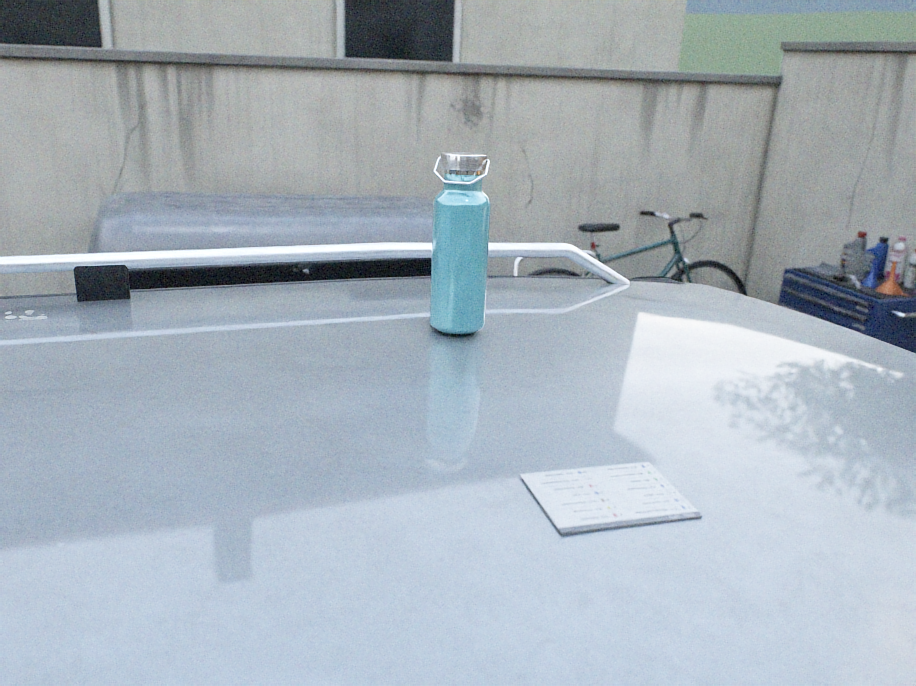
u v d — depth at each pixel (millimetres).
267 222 3510
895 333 4005
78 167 3984
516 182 4780
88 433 714
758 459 737
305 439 721
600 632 511
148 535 576
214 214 3471
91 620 494
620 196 5043
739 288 5085
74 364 873
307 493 637
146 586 525
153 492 628
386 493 643
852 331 1250
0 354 899
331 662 474
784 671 491
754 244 5473
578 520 618
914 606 558
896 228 4408
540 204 4879
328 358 917
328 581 540
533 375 892
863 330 4007
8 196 3924
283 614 508
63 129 3908
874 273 4166
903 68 4291
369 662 476
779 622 531
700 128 5074
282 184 4336
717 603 544
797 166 5052
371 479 662
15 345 931
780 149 5178
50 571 534
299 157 4319
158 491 630
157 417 751
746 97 5111
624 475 686
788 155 5117
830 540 623
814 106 4886
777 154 5206
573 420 785
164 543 568
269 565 552
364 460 690
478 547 584
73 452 681
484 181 4712
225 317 1071
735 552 598
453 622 511
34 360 882
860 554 609
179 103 4040
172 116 4049
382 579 545
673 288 1458
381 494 641
